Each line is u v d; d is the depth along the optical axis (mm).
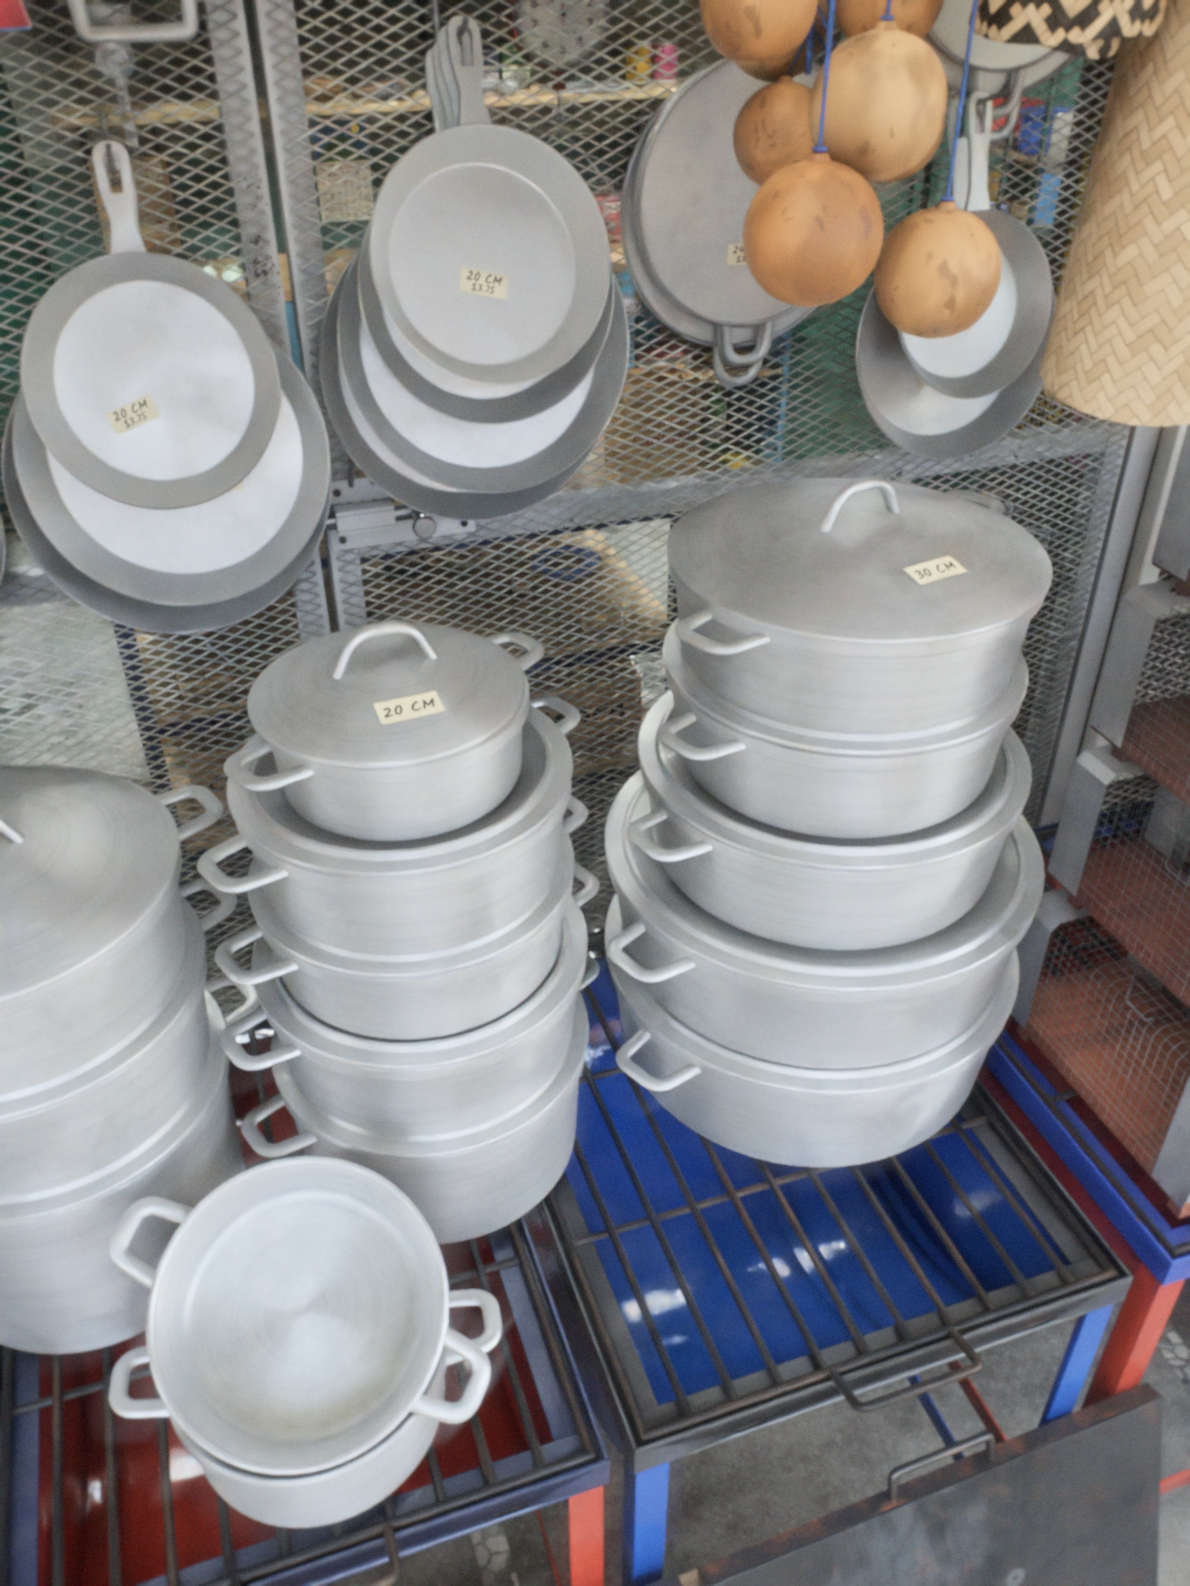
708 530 1032
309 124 3911
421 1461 1194
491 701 918
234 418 1090
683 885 1121
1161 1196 1439
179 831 976
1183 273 905
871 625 911
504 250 1065
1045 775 1844
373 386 1141
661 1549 1099
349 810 899
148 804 981
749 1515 1729
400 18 3837
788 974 1044
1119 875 1260
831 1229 1430
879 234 753
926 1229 1417
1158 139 874
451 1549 1696
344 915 917
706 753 983
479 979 968
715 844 1039
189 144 3835
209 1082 1026
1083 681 1755
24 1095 879
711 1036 1135
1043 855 1638
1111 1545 1264
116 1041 907
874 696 943
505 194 1058
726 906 1083
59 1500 953
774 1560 1114
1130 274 919
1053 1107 1257
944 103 758
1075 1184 1262
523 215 1065
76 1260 975
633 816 1227
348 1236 1010
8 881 876
